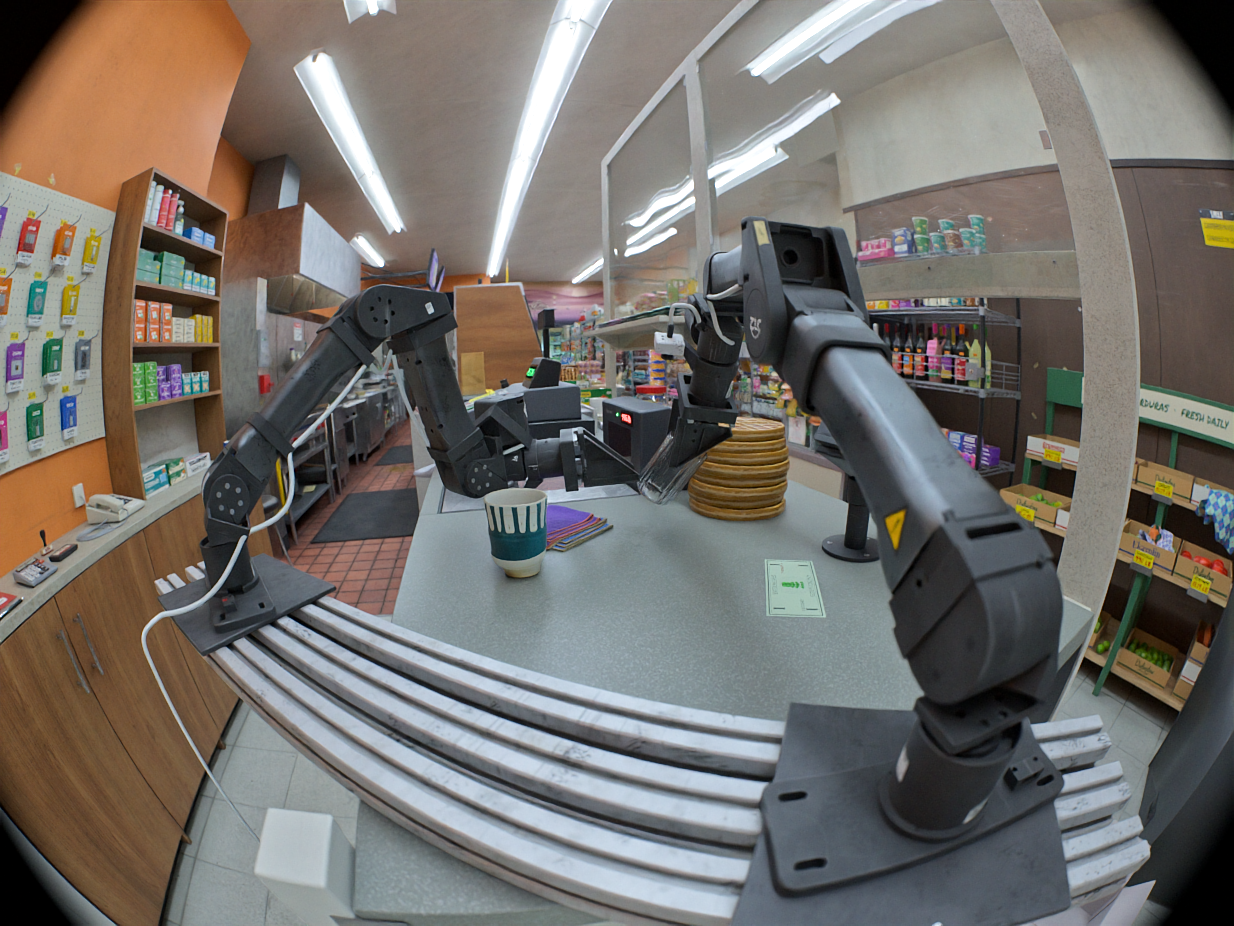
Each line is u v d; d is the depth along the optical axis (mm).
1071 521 418
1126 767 632
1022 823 131
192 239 1335
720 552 678
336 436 4543
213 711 1121
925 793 151
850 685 363
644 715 303
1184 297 790
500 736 279
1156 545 933
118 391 1001
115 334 950
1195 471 877
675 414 729
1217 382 676
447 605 533
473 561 660
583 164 4732
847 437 259
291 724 254
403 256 8327
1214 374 689
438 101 2911
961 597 155
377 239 6801
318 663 332
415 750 287
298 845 162
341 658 345
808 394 310
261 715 288
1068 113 257
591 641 466
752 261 350
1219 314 573
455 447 608
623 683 398
